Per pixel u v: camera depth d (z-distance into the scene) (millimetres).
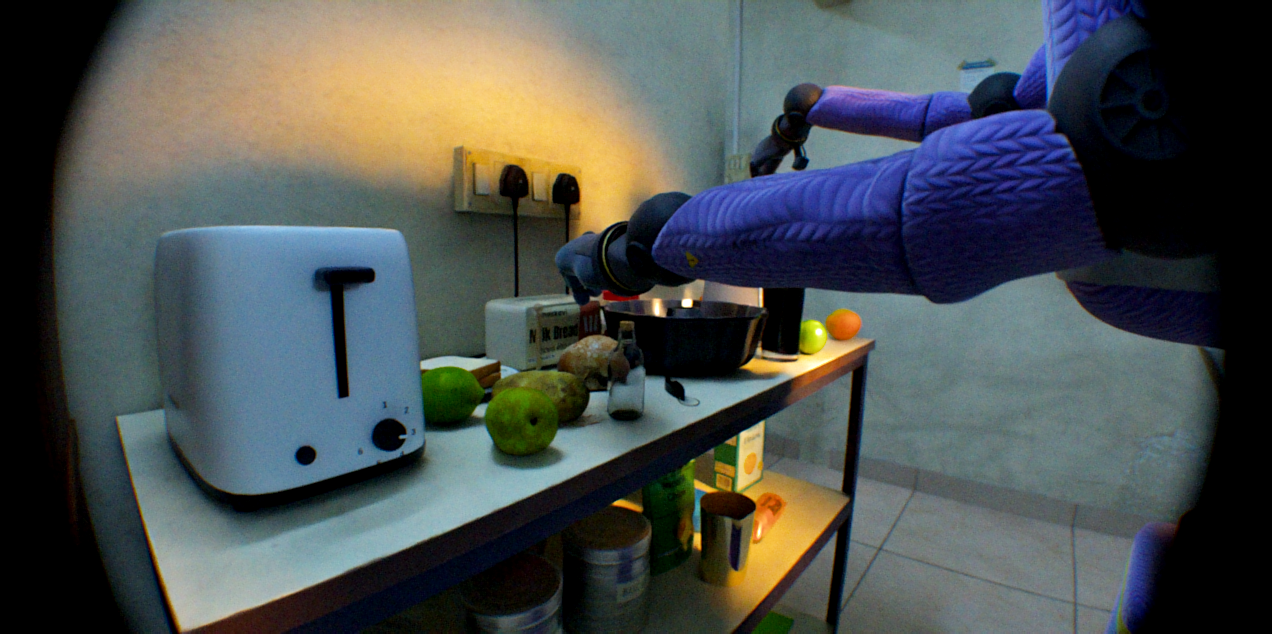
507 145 869
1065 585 1439
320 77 631
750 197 294
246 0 549
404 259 397
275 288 318
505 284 894
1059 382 1806
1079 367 1759
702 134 1321
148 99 488
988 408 1974
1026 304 1861
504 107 856
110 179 471
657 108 1170
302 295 331
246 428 313
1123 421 1671
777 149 920
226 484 317
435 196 778
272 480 322
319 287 340
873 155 2174
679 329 688
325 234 347
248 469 315
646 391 655
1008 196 180
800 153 867
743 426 660
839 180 250
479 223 842
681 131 1249
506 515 359
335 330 346
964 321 2009
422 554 310
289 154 615
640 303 908
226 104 552
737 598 784
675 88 1215
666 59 1178
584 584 672
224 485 318
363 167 690
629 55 1080
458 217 812
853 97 756
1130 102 139
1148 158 136
